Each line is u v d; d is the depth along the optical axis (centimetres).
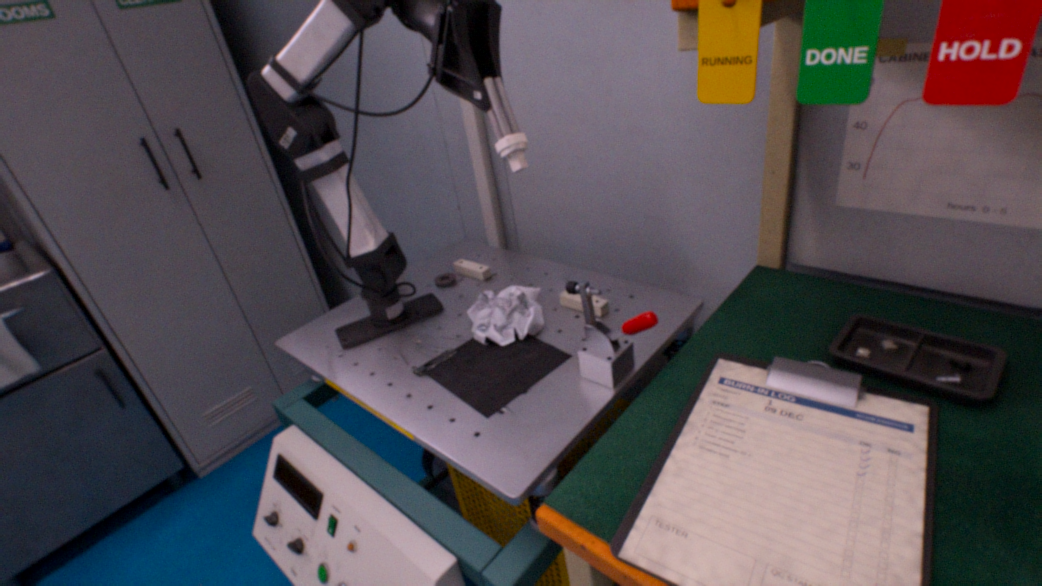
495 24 66.4
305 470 89.5
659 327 86.9
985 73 35.6
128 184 149.2
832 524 45.8
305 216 213.0
